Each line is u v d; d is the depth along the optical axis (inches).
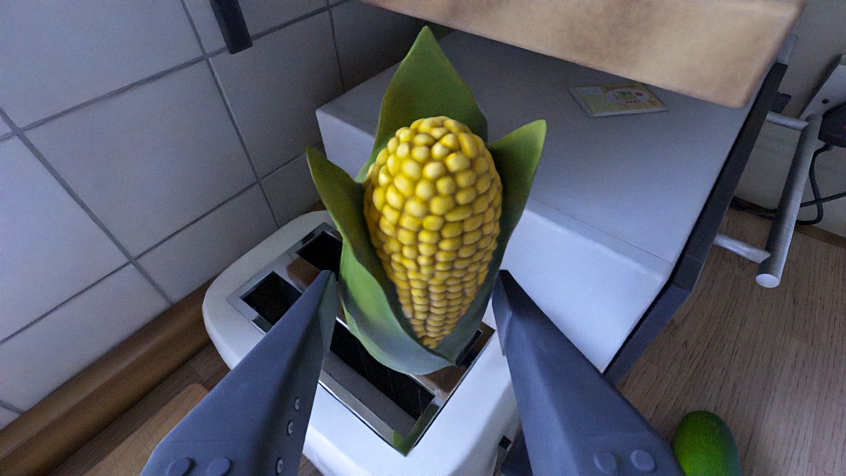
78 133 12.89
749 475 15.52
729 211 24.99
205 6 14.11
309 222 14.73
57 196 13.19
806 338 19.24
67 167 13.06
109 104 13.19
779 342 19.14
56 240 13.73
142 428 16.32
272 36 16.54
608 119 13.94
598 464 3.30
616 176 11.92
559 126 13.72
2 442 14.68
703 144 12.87
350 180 4.62
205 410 3.73
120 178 14.44
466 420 10.02
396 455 9.52
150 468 3.26
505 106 14.65
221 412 3.72
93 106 12.88
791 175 12.88
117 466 15.41
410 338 5.18
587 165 12.29
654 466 3.29
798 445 16.18
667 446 3.49
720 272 21.92
